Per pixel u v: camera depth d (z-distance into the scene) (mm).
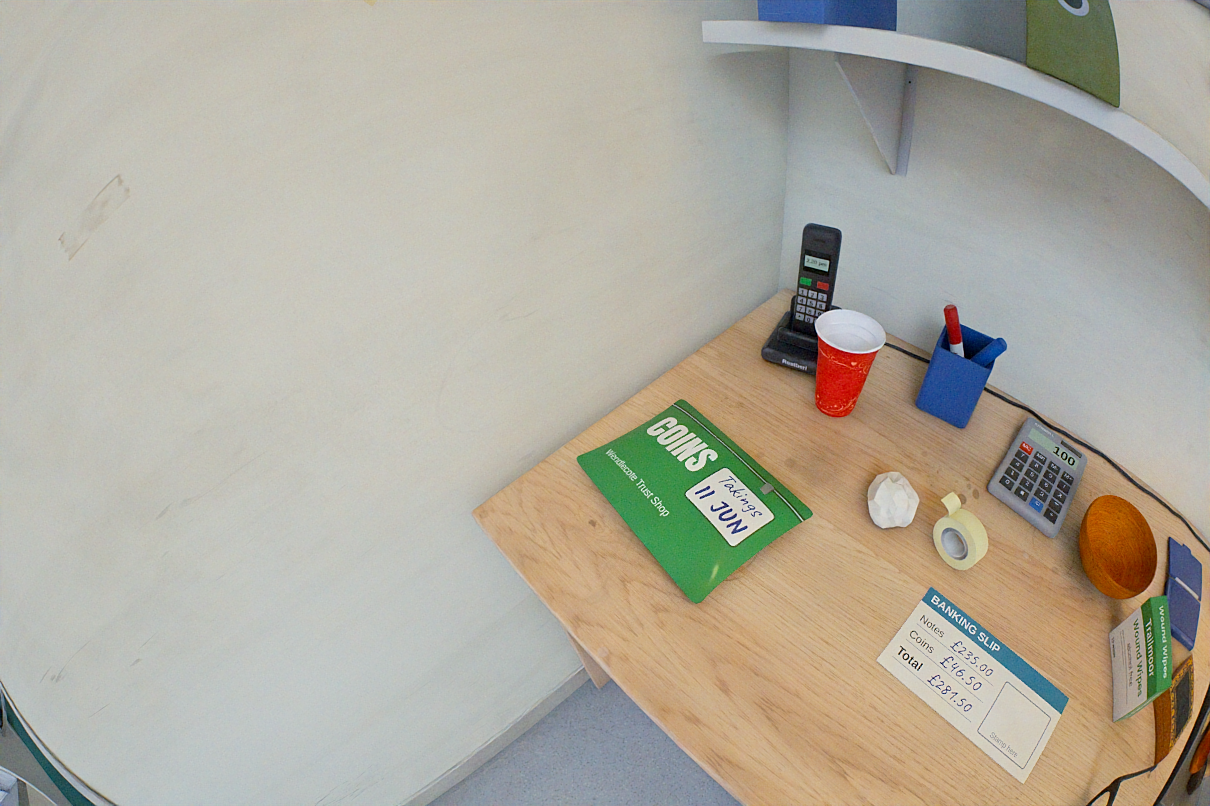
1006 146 387
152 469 271
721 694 352
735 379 617
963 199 466
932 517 434
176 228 224
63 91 95
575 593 435
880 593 390
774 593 409
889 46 265
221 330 277
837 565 418
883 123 438
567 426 585
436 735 727
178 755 353
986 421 509
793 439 534
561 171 412
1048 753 239
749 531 430
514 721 898
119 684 277
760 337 674
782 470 506
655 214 516
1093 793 179
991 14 302
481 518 507
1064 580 347
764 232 677
